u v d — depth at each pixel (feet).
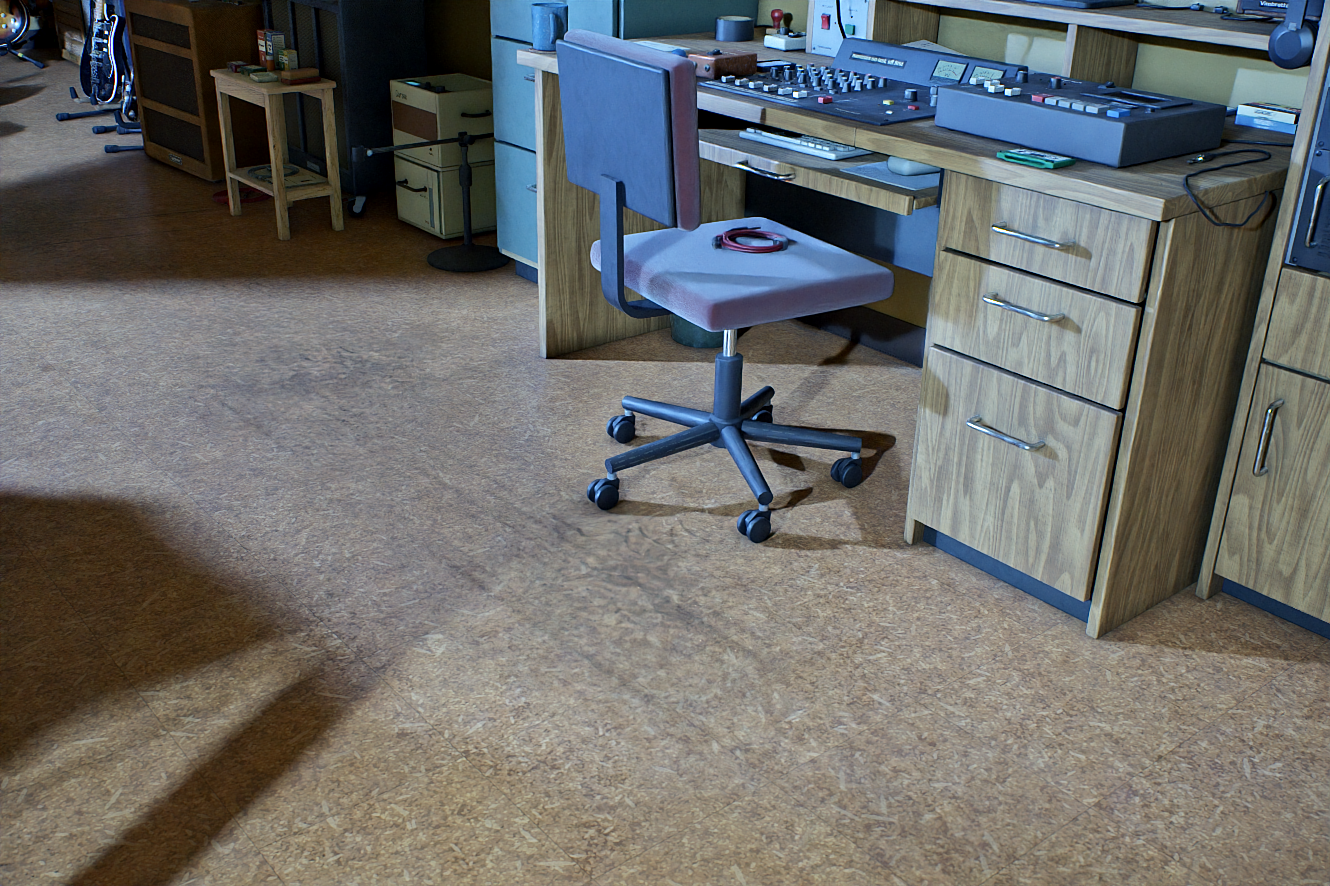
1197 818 5.844
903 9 9.491
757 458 9.122
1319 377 6.765
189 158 15.883
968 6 8.649
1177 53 8.432
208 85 15.193
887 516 8.383
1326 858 5.630
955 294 7.217
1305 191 6.549
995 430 7.237
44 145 17.380
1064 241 6.596
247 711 6.399
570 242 10.504
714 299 7.451
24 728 6.242
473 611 7.260
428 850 5.556
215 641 6.940
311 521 8.158
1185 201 6.167
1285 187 6.591
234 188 14.343
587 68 7.488
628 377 10.426
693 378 10.436
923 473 7.735
